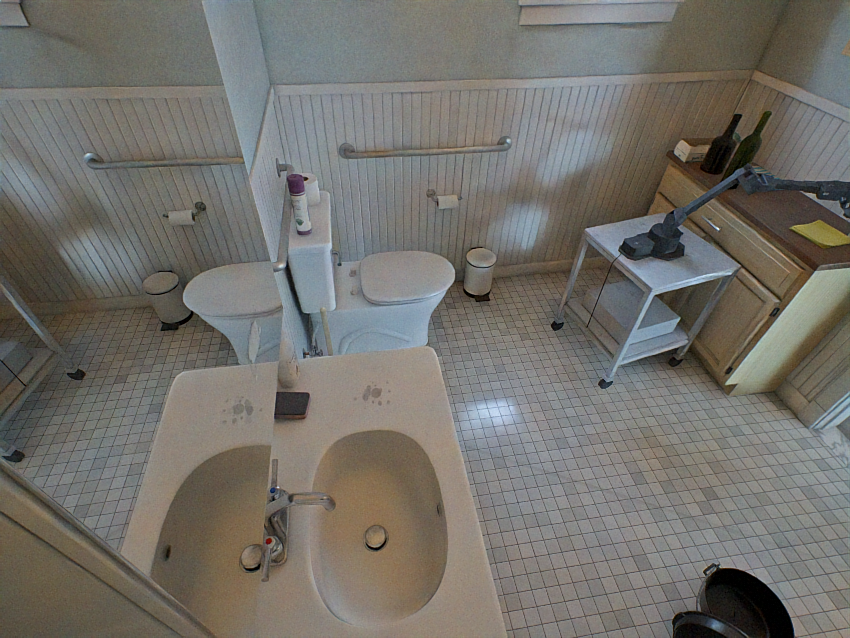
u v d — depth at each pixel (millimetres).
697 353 2447
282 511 956
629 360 2171
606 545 1742
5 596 276
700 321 2169
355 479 1166
